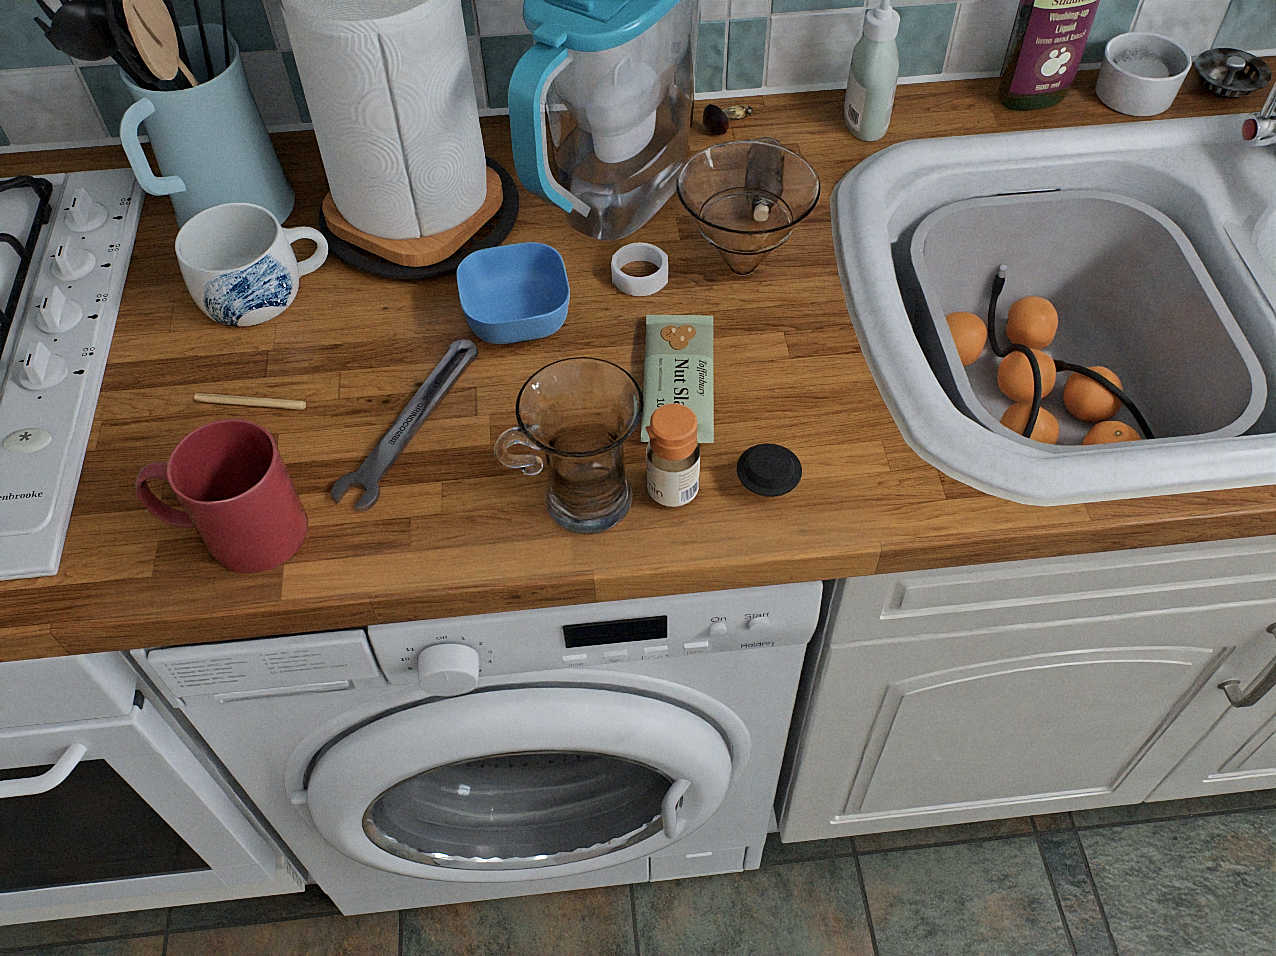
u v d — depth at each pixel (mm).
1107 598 1070
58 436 975
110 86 1191
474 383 1029
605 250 1131
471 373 1036
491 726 1079
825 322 1068
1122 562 1024
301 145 1236
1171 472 946
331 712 1107
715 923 1623
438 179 1051
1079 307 1300
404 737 1092
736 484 958
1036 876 1656
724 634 1035
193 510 845
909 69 1280
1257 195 1164
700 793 1240
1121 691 1247
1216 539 963
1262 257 1201
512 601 920
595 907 1638
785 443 983
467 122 1044
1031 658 1165
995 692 1213
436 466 973
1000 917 1623
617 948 1605
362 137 1000
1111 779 1489
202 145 1053
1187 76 1289
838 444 982
